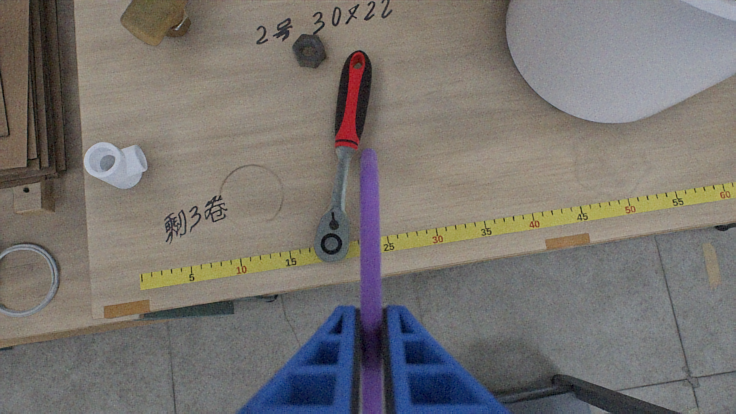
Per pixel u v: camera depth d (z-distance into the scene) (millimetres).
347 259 558
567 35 461
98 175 521
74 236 805
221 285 553
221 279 554
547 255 1356
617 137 581
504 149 579
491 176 573
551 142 580
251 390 1299
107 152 540
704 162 575
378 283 116
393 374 92
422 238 561
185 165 577
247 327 1327
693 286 1341
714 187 570
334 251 527
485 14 608
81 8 611
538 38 509
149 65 598
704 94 589
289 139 582
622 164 575
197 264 557
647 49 409
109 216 567
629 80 464
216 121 586
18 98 717
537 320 1327
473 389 87
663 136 581
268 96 591
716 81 463
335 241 529
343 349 102
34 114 721
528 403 1149
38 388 1302
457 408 82
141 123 586
